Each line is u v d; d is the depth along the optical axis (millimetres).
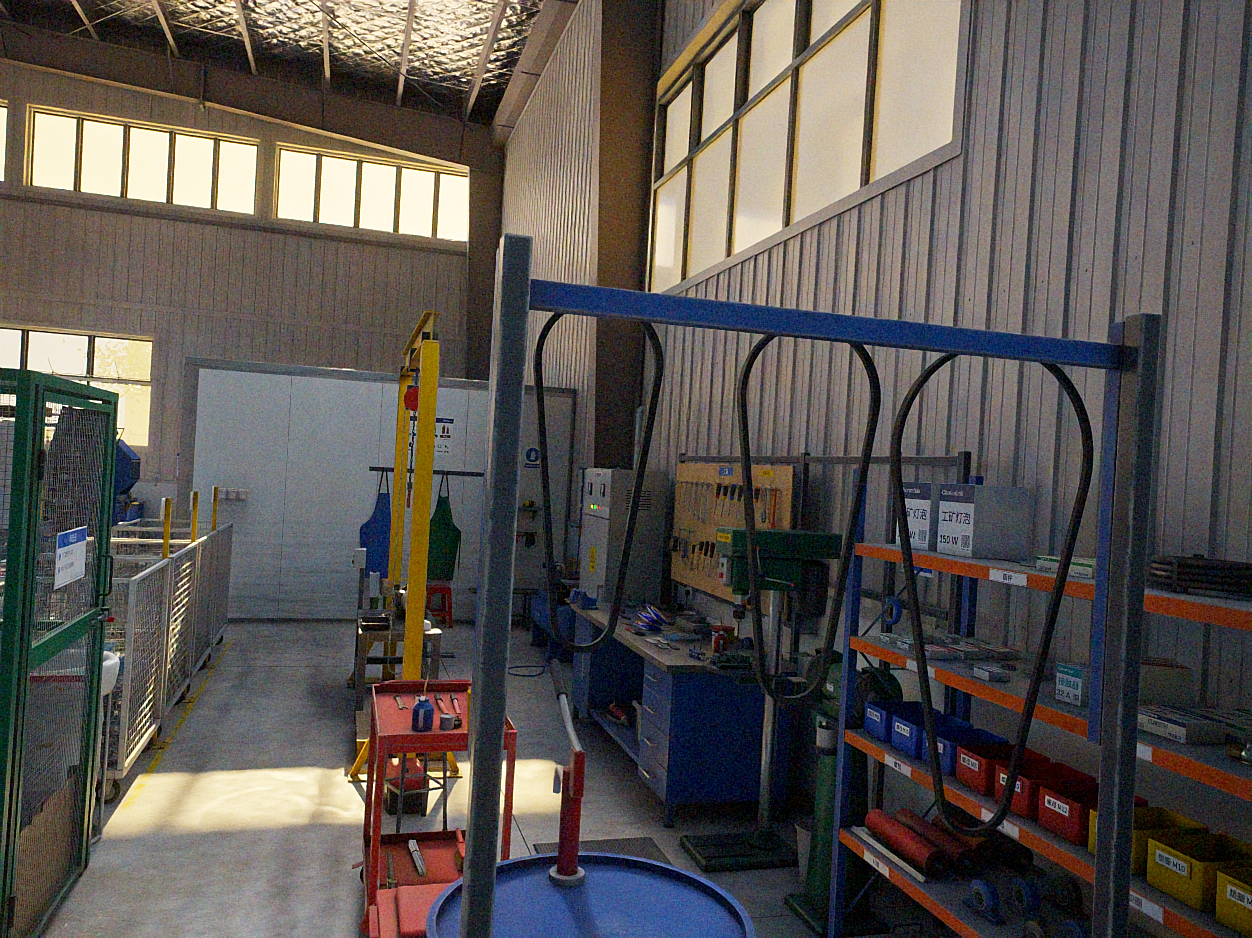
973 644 3405
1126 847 1592
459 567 10878
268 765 5611
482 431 10925
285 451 10329
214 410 10123
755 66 7096
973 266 4149
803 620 5435
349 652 8928
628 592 7270
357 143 17437
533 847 4619
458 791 5339
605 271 8718
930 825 3426
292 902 3933
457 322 18133
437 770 5642
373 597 7646
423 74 16585
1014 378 3830
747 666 4602
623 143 8746
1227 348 2940
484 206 17988
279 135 17201
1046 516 3615
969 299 4157
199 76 16576
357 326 17613
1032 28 3881
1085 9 3590
